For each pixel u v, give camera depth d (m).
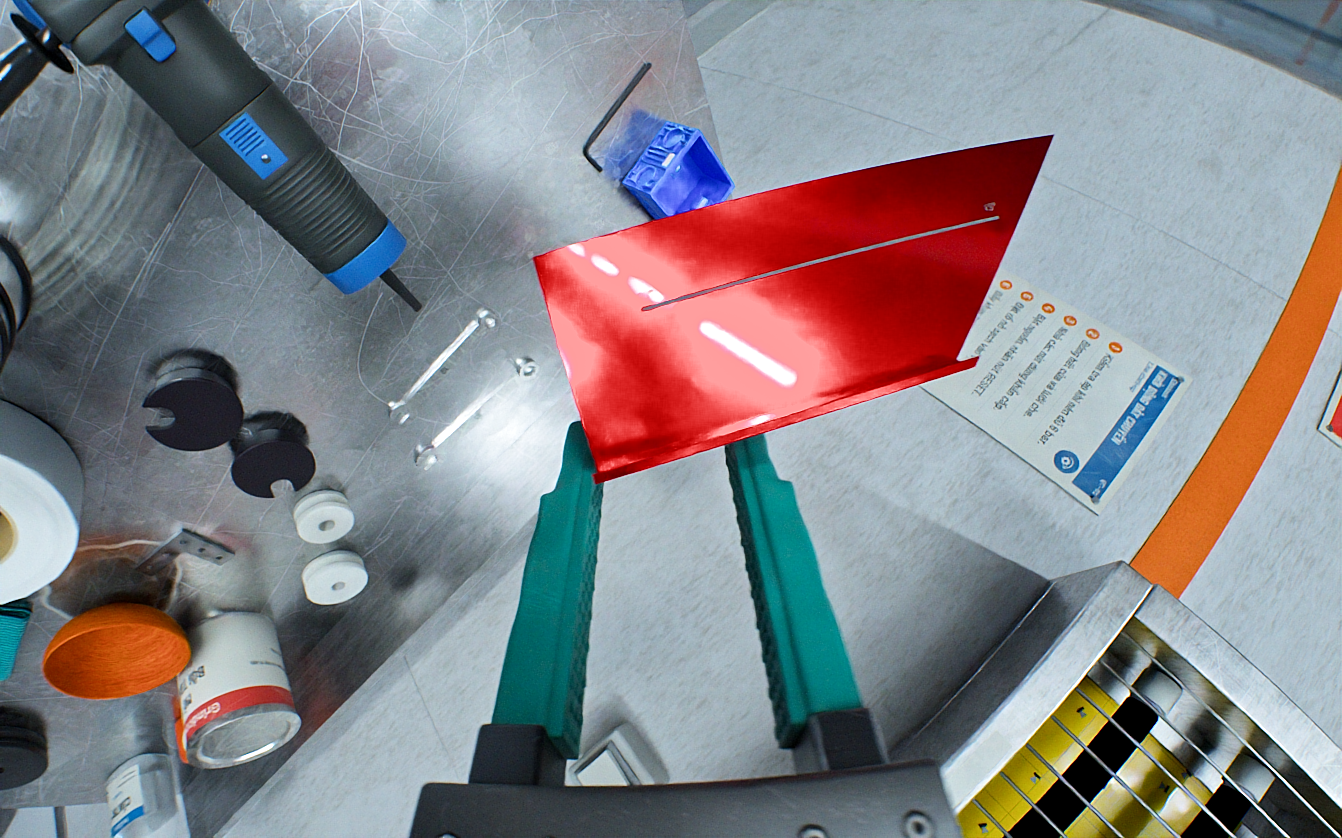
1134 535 0.388
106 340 0.240
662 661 0.496
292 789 0.581
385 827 0.517
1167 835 0.273
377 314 0.361
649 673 0.496
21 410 0.218
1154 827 0.279
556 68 0.324
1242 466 0.367
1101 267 0.493
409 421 0.442
